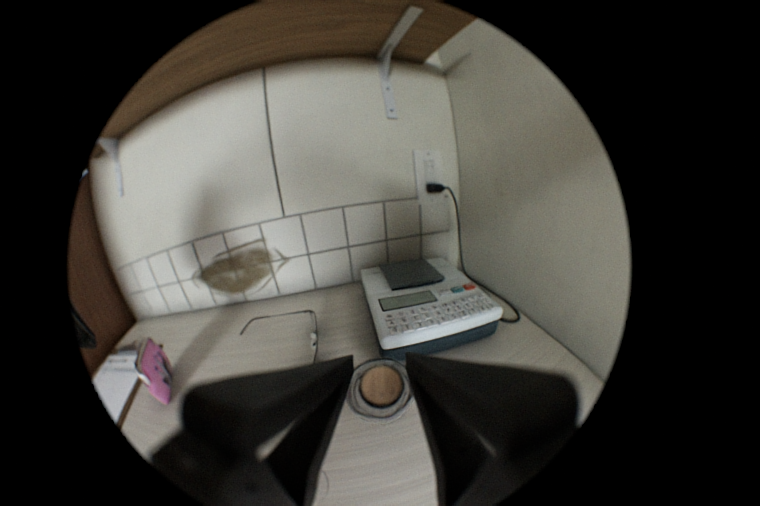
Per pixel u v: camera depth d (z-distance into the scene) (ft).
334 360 0.258
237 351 0.861
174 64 0.369
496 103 0.676
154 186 0.891
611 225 0.295
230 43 0.432
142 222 0.951
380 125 1.056
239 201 1.092
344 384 0.251
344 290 1.330
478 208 1.166
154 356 0.564
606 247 0.337
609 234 0.313
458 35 0.566
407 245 1.376
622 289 0.258
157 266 1.076
